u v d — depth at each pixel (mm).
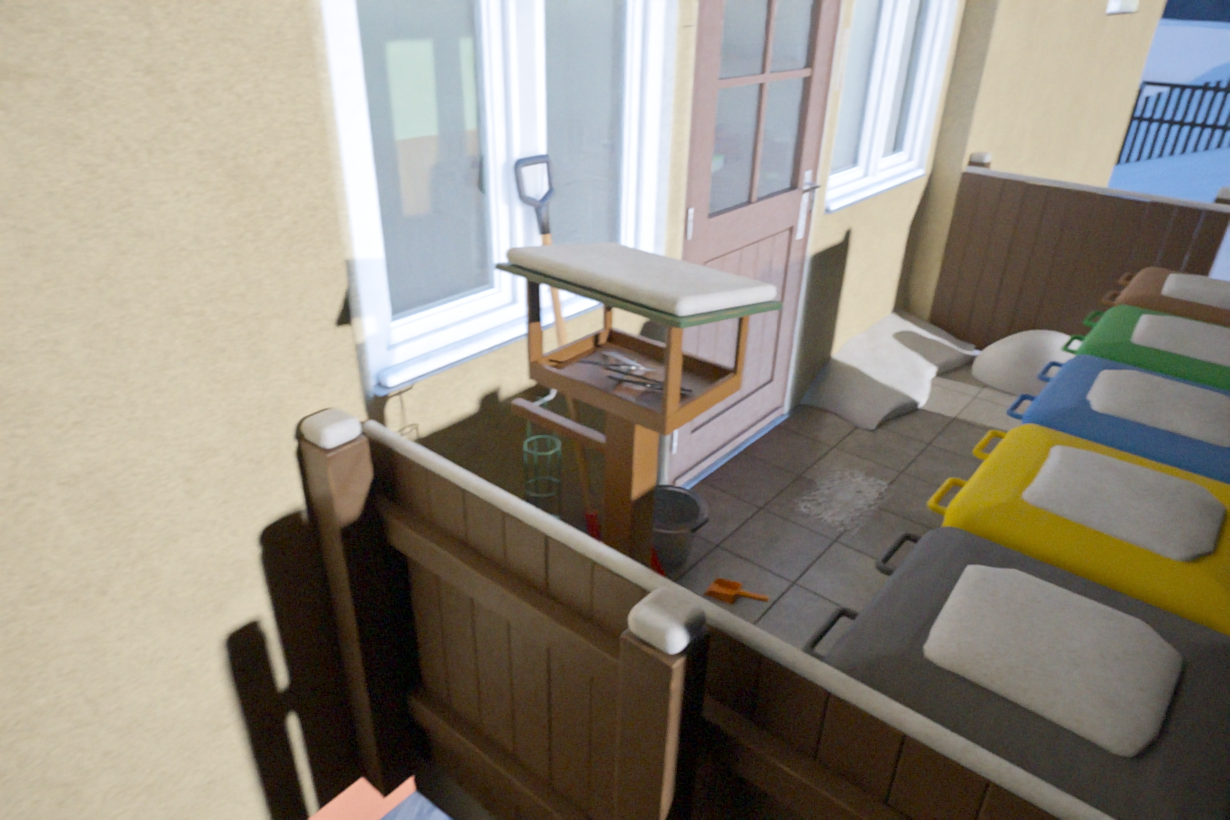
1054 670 1092
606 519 1522
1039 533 1414
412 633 1802
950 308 4350
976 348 4337
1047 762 996
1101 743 1010
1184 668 1131
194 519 1407
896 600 1249
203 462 1386
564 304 2240
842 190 3480
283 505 1542
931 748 994
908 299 4480
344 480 1520
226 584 1500
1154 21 6749
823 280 3543
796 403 3755
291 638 1662
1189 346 2114
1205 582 1302
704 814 1341
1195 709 1070
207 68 1191
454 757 1895
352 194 1651
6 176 1046
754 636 1116
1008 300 4146
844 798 1073
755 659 1132
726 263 2870
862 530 2926
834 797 1074
